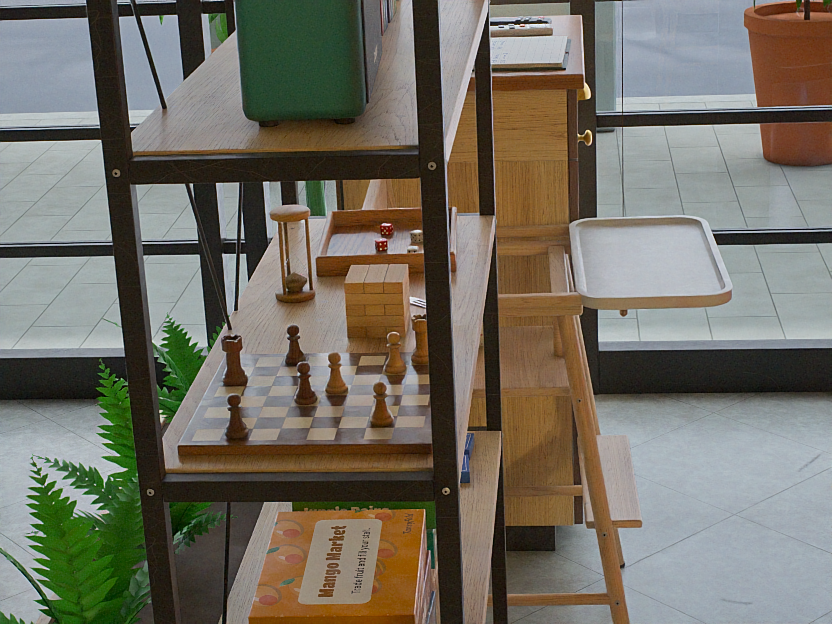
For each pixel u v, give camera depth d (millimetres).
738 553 3526
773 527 3629
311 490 1790
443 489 1775
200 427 1898
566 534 3642
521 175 3283
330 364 1970
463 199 3309
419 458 1821
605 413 4253
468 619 2229
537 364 3054
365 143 1696
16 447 4220
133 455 2568
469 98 3241
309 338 2189
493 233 2644
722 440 4066
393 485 1780
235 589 2445
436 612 2250
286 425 1892
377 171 1667
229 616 2372
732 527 3637
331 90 1747
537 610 3341
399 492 1782
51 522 2244
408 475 1789
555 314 2874
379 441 1839
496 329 2750
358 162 1665
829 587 3375
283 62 1739
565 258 3201
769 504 3733
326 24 1725
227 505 2237
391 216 2635
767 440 4054
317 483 1787
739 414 4209
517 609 3349
